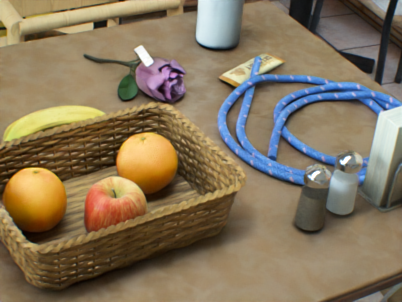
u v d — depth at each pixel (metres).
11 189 0.991
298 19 2.918
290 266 1.019
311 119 1.289
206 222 1.025
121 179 1.016
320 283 0.998
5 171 1.125
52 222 1.002
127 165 1.066
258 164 1.167
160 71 1.269
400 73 2.901
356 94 1.329
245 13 1.568
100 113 1.208
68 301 0.942
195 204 0.980
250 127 1.258
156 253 1.011
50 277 0.935
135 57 1.401
